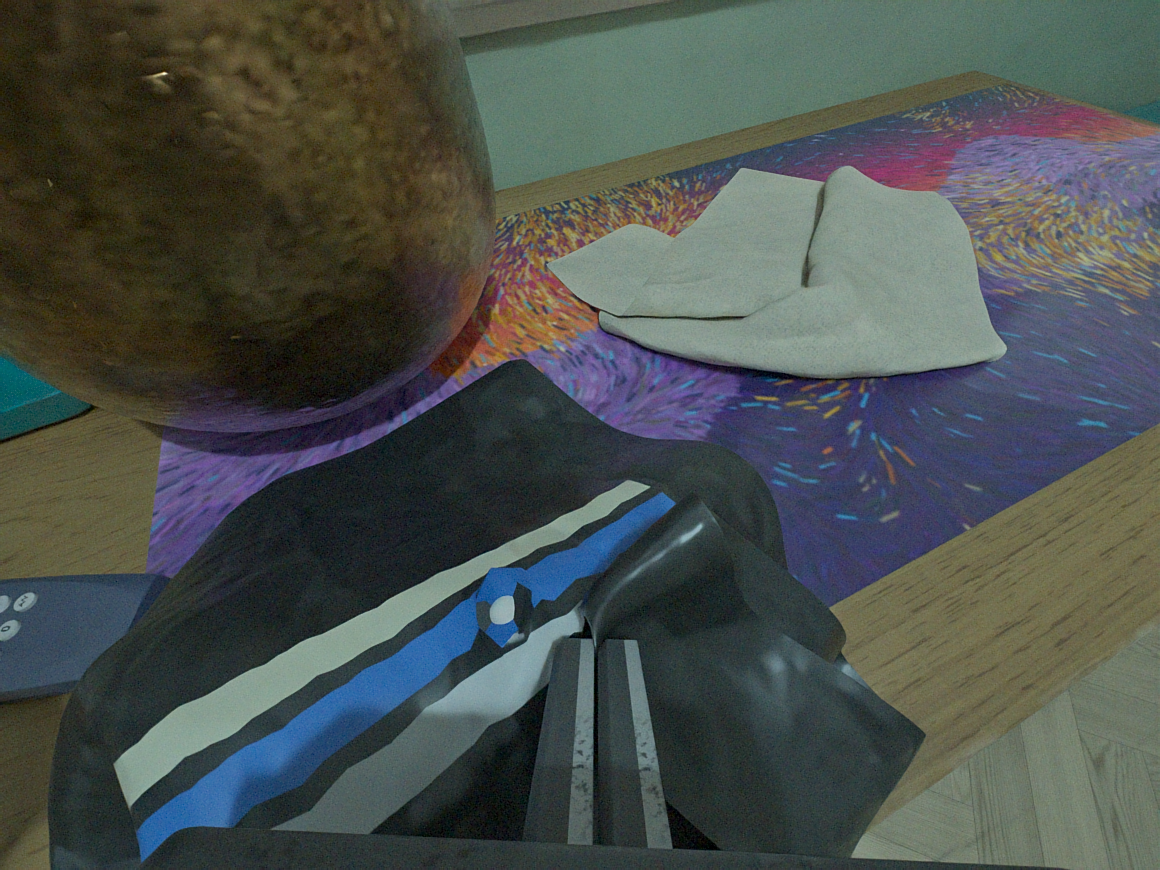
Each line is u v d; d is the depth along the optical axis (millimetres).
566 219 406
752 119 518
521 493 199
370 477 233
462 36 357
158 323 158
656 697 120
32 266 140
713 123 502
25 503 253
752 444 252
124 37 116
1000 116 497
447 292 220
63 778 133
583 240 384
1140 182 401
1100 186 400
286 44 135
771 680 137
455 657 115
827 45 493
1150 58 736
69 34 112
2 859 162
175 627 129
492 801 102
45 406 272
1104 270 330
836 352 263
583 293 337
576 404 273
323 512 204
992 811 759
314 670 114
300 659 116
